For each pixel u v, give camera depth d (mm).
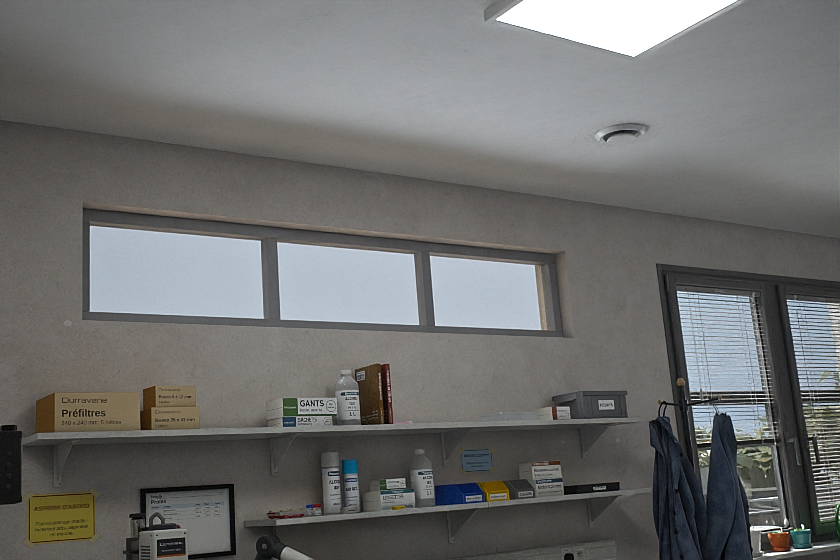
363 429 3438
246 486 3424
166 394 3160
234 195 3650
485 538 3941
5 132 3226
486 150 3892
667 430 4254
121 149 3440
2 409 3032
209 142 3584
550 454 4227
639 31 2874
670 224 5008
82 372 3195
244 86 3129
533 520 4096
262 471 3470
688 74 3295
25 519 2999
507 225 4380
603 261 4673
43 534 3017
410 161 3954
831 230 5662
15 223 3179
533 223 4472
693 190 4653
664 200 4786
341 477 3640
